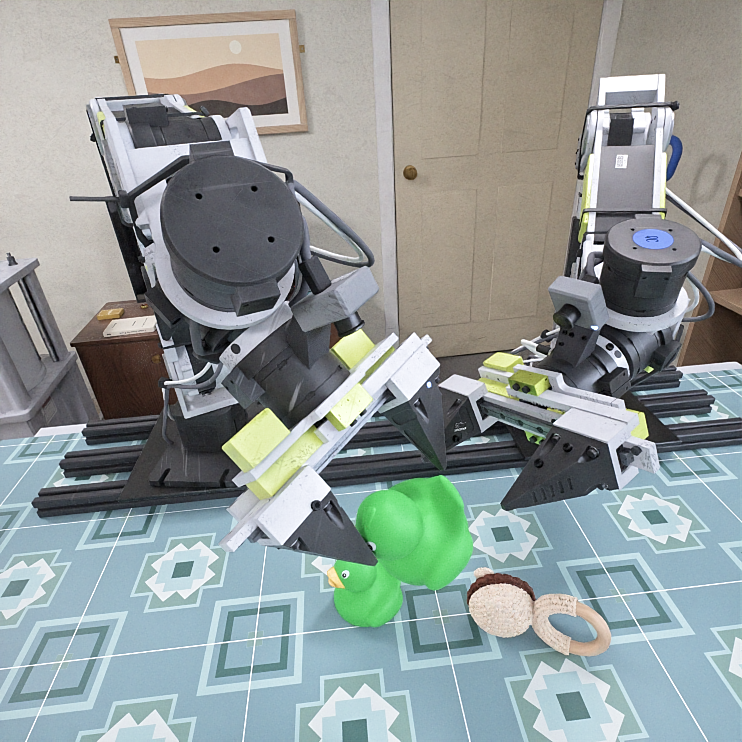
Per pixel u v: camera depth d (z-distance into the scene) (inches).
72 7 67.06
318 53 73.21
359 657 19.24
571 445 12.26
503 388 16.27
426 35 73.68
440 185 85.04
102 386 77.73
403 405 13.37
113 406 79.76
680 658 18.52
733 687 17.56
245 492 11.56
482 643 19.44
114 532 25.58
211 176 8.42
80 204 79.41
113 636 20.58
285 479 11.13
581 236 20.11
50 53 69.25
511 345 103.21
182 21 68.59
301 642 19.89
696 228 70.09
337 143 79.65
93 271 84.93
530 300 98.27
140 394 79.28
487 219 89.07
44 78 70.59
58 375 65.44
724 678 17.83
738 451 28.24
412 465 27.21
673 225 14.02
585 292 13.60
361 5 70.96
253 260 8.43
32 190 77.54
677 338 16.01
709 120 65.76
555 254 94.15
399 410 13.64
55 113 72.85
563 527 24.20
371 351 13.48
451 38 74.27
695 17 66.16
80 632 20.82
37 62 69.57
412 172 81.55
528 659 18.81
